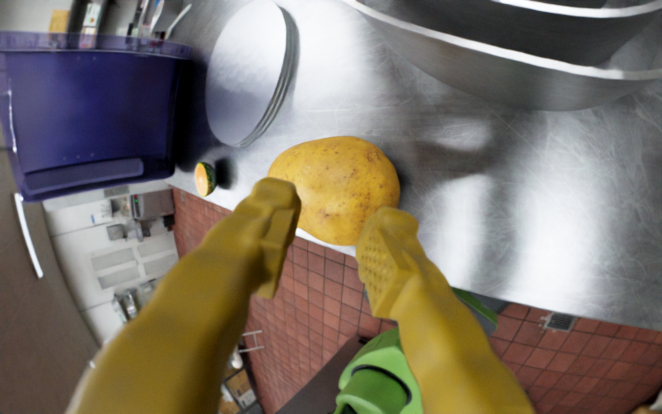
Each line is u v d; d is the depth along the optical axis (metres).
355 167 0.107
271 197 0.068
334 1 0.149
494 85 0.082
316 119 0.187
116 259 3.051
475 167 0.121
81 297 2.329
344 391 0.449
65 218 2.096
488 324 0.675
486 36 0.073
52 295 1.413
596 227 0.076
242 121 0.235
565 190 0.088
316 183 0.109
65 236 2.103
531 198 0.103
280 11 0.172
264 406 3.562
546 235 0.099
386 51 0.137
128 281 3.276
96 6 0.844
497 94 0.092
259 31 0.195
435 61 0.092
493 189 0.117
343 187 0.105
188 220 3.166
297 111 0.198
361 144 0.117
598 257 0.075
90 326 2.410
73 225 2.248
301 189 0.115
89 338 2.182
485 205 0.122
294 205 0.071
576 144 0.078
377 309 0.056
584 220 0.081
